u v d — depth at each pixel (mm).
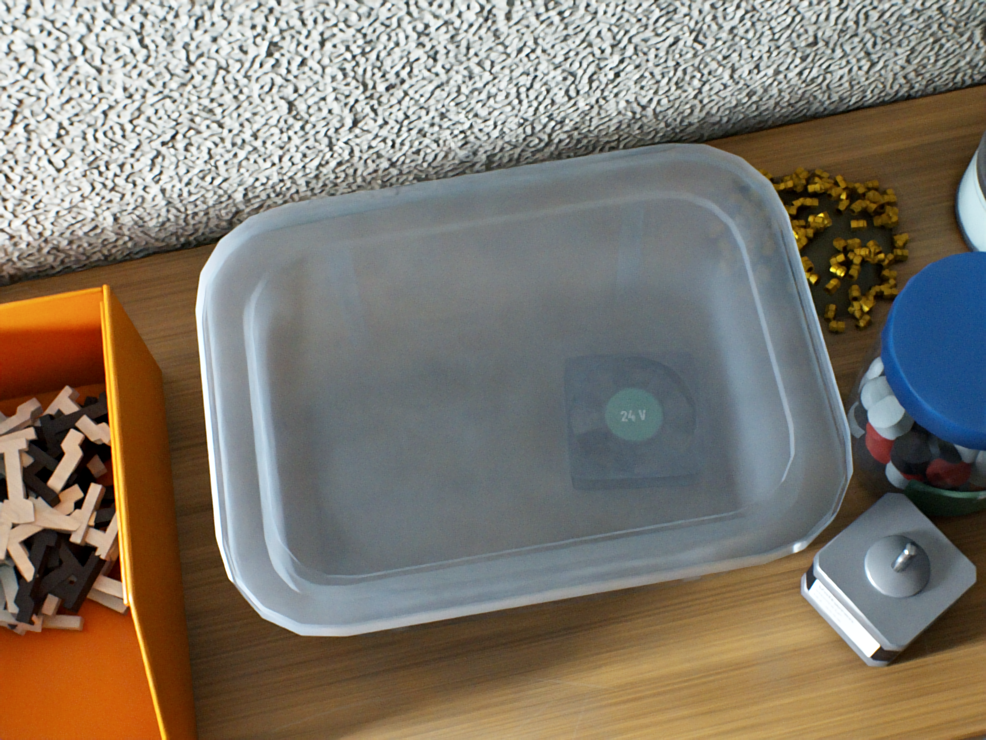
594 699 508
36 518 512
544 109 560
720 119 596
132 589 452
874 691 507
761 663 512
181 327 572
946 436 464
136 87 493
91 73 481
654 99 571
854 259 559
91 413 529
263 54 492
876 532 495
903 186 589
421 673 514
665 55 545
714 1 521
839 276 557
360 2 479
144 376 528
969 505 512
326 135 544
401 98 533
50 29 457
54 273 590
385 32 496
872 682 508
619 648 515
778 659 512
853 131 600
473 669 514
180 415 556
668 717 505
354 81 517
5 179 524
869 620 482
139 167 536
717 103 584
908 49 579
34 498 521
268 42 487
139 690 511
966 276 477
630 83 557
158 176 544
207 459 549
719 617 519
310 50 496
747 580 524
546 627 519
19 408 536
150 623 465
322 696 511
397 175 580
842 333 563
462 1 490
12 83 477
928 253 576
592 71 544
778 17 539
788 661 512
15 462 518
